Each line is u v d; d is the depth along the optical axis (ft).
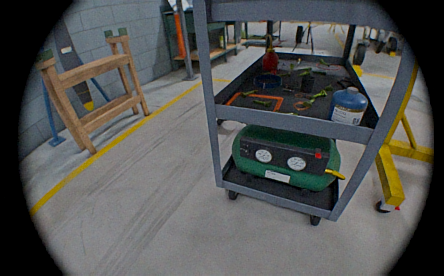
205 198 3.063
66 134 5.075
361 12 1.034
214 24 8.418
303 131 1.624
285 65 3.357
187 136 4.575
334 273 2.010
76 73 3.407
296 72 3.022
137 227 2.681
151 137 4.634
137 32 7.069
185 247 2.424
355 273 1.962
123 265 2.224
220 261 2.258
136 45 7.201
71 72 3.495
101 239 2.516
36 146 4.588
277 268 2.142
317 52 11.870
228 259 2.274
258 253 2.311
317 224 2.402
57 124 5.108
